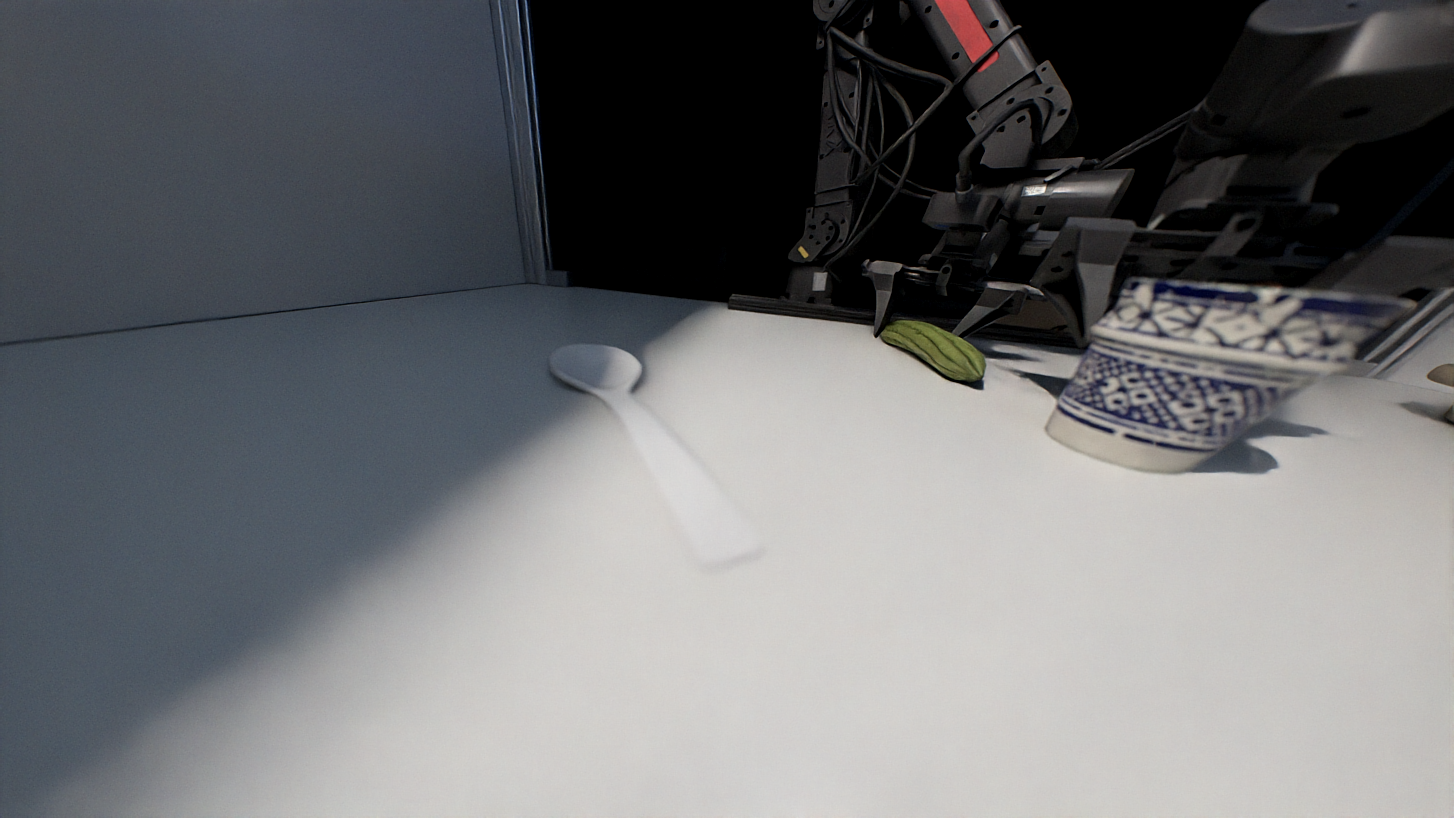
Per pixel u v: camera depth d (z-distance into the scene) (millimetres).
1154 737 72
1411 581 124
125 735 57
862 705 72
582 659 74
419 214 378
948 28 336
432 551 95
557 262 2785
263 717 61
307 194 285
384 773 56
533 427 159
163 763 55
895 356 360
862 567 105
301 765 56
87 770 53
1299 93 151
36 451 114
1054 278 250
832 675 76
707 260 5868
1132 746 70
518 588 87
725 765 61
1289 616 104
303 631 74
